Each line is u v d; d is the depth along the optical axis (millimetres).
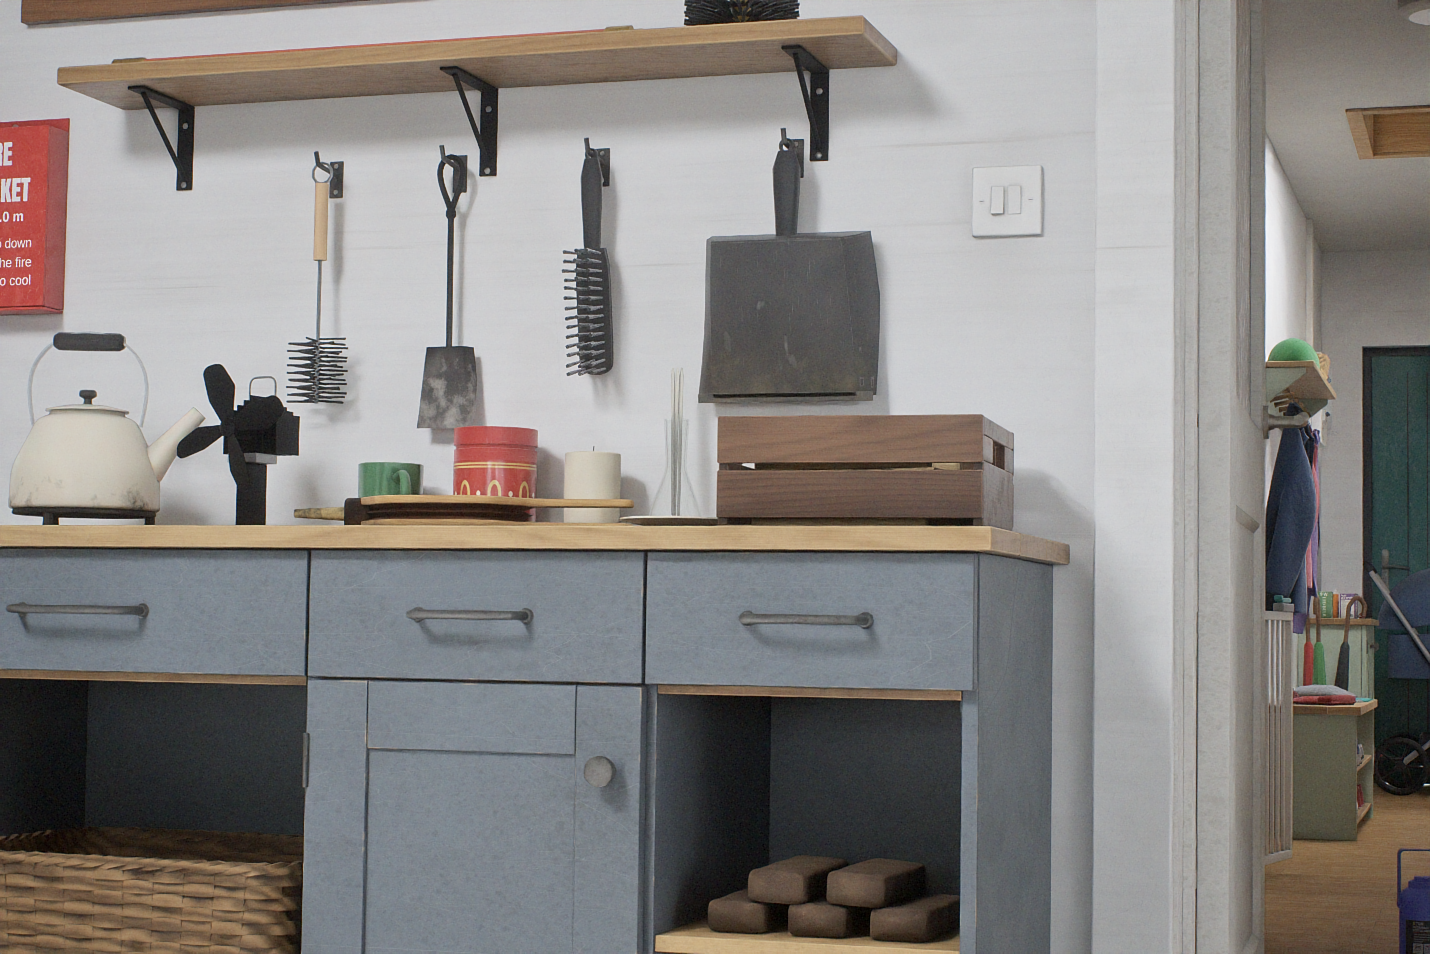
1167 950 2879
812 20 2924
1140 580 2916
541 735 2657
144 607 2809
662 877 2656
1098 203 2960
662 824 2657
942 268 3032
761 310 3028
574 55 3033
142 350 3365
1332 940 5629
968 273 3021
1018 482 2986
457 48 3062
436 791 2697
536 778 2663
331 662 2738
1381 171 9793
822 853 3021
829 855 3018
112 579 2829
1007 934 2679
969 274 3021
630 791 2622
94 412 3101
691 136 3142
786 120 3105
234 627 2777
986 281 3014
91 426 3078
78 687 3324
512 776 2671
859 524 2738
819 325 3010
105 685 3338
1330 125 8933
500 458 3064
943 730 2985
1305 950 5441
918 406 3030
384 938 2705
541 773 2661
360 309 3269
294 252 3304
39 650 2852
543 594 2666
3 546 2862
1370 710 9558
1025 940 2780
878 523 2733
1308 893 6667
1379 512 11771
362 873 2711
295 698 3250
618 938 2616
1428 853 7971
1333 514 11766
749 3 2989
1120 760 2910
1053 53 3006
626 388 3147
